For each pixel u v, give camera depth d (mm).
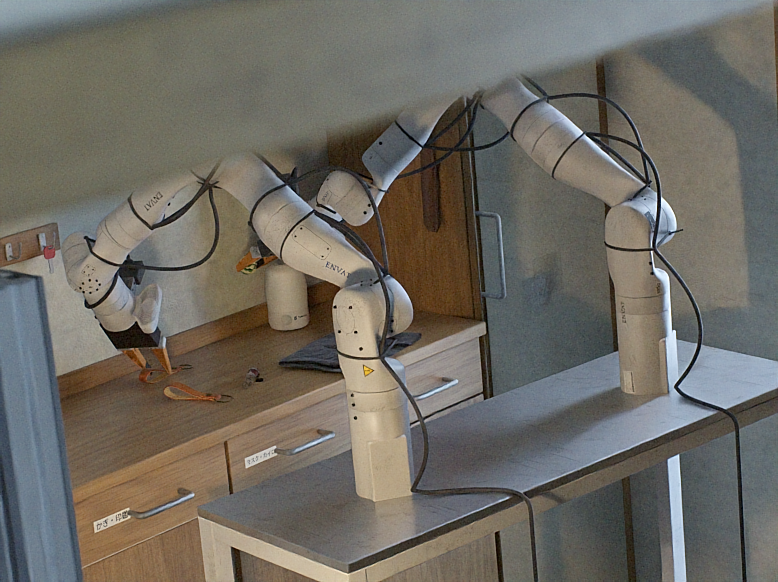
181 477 3636
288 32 363
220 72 353
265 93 361
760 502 4382
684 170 4298
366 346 3253
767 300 4242
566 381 3799
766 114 4132
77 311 3920
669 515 4059
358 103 377
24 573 1546
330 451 3893
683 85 4247
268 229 3384
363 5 375
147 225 3553
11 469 1524
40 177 329
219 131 354
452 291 4185
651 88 4302
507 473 3387
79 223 3899
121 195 342
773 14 4065
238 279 4201
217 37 352
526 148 3740
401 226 4235
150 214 3543
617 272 3657
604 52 426
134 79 340
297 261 3367
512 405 3699
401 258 4257
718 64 4178
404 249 4245
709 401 3631
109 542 3538
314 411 3850
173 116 347
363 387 3281
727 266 4287
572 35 418
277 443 3792
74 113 332
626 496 4601
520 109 3770
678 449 3531
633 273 3634
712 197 4269
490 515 3272
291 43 364
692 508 4508
